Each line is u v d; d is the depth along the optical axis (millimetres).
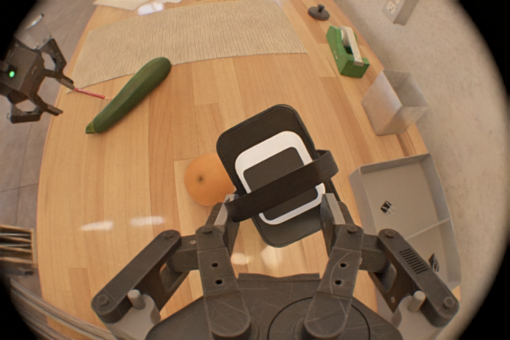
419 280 66
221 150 162
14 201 1129
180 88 424
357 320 59
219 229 113
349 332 55
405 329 54
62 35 1830
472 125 330
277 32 503
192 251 108
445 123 413
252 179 138
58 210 321
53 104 1452
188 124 395
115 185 347
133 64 442
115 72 433
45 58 1682
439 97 413
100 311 62
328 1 610
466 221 367
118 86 422
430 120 462
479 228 324
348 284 68
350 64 428
